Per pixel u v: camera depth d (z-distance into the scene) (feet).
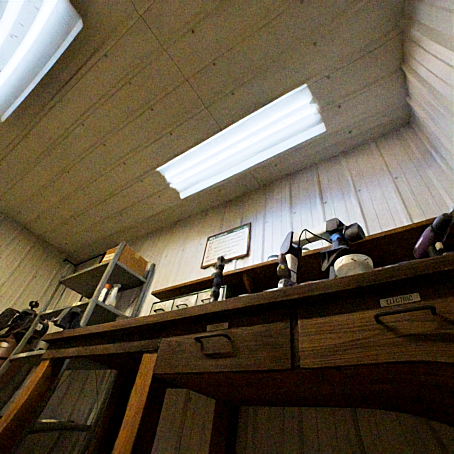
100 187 9.013
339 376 2.252
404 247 4.000
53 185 9.220
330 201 6.089
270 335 2.566
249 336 2.689
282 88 5.972
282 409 3.971
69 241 11.733
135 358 4.972
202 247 7.827
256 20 5.068
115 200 9.389
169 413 5.016
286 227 6.375
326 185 6.493
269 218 6.939
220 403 4.187
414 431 3.135
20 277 10.676
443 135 4.487
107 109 6.860
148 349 3.396
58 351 4.645
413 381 2.109
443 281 2.009
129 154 7.775
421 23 4.249
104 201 9.507
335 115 6.262
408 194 5.055
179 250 8.355
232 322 2.914
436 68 4.049
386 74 5.457
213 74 5.933
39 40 5.699
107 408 5.452
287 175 7.582
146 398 2.973
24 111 7.183
